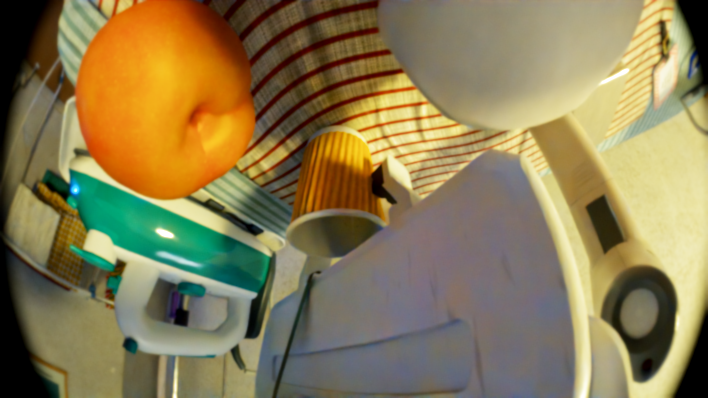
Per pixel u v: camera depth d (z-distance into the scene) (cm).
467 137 16.2
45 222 36.9
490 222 5.1
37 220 33.6
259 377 12.7
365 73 11.8
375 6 9.0
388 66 11.6
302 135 14.9
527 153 18.1
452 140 16.4
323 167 12.2
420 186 20.9
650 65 8.7
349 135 14.0
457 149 17.2
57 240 46.4
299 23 9.3
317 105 13.2
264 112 13.0
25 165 36.6
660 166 21.2
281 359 12.5
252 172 17.1
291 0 8.4
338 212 10.4
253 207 21.3
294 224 11.0
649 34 6.8
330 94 12.7
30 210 30.2
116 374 70.1
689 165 15.7
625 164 26.3
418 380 5.2
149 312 79.7
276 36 9.6
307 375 9.5
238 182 18.1
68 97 66.5
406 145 16.5
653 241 19.1
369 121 14.5
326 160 12.5
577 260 26.5
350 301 8.6
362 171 12.8
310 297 11.6
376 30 10.0
